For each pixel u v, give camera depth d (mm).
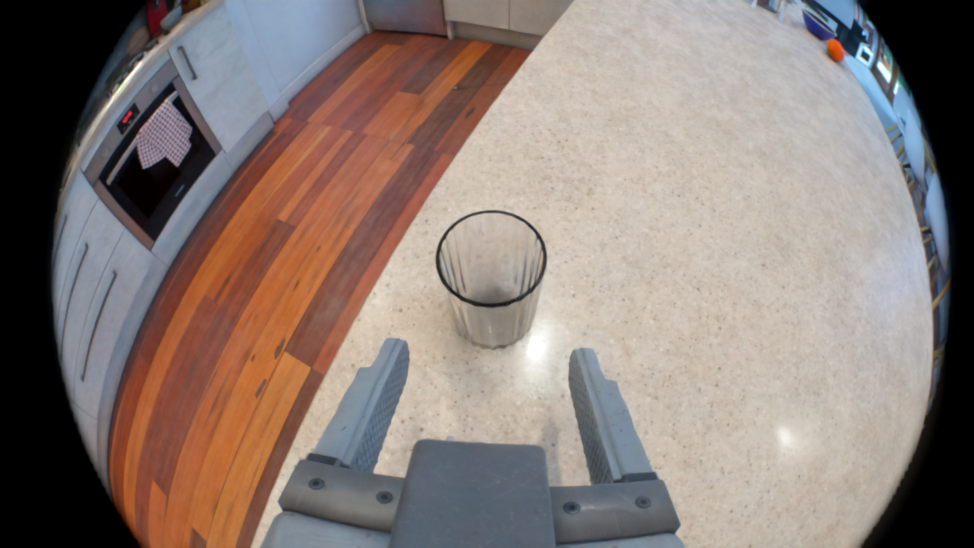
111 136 757
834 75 593
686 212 369
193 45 982
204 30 991
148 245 1164
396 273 339
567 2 1586
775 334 308
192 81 1085
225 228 1463
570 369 204
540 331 315
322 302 1302
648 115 437
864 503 204
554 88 457
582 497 95
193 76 1076
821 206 382
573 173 390
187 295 1310
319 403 286
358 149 1638
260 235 1438
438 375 299
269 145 1694
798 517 222
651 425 278
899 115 1506
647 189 382
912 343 285
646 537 79
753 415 275
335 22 1882
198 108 1192
